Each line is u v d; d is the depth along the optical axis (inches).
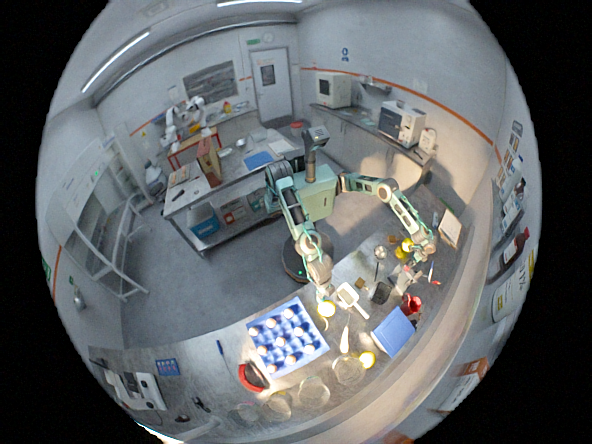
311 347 20.30
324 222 83.85
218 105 121.89
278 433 8.19
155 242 83.27
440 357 7.71
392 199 25.41
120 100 63.44
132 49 37.81
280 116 161.98
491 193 10.47
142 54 55.07
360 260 32.26
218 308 57.70
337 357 19.76
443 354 7.64
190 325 50.91
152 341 40.19
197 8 41.63
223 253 76.80
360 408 9.75
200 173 64.94
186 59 82.70
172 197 56.39
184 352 19.80
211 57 93.11
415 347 14.65
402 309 21.96
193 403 10.98
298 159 38.16
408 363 13.03
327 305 24.58
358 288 28.22
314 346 21.35
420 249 22.70
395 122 59.01
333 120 97.73
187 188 58.90
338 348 20.94
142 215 103.00
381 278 28.53
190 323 51.57
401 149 60.74
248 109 119.47
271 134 81.14
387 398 8.68
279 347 21.50
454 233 29.82
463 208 50.77
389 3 33.20
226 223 78.02
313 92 137.65
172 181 60.67
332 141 108.28
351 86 96.47
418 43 37.95
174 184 60.71
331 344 21.71
